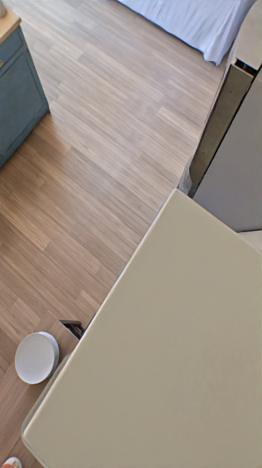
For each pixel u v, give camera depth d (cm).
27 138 260.7
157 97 271.2
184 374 36.7
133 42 291.1
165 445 34.5
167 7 265.9
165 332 38.2
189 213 42.9
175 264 40.7
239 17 246.7
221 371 36.7
